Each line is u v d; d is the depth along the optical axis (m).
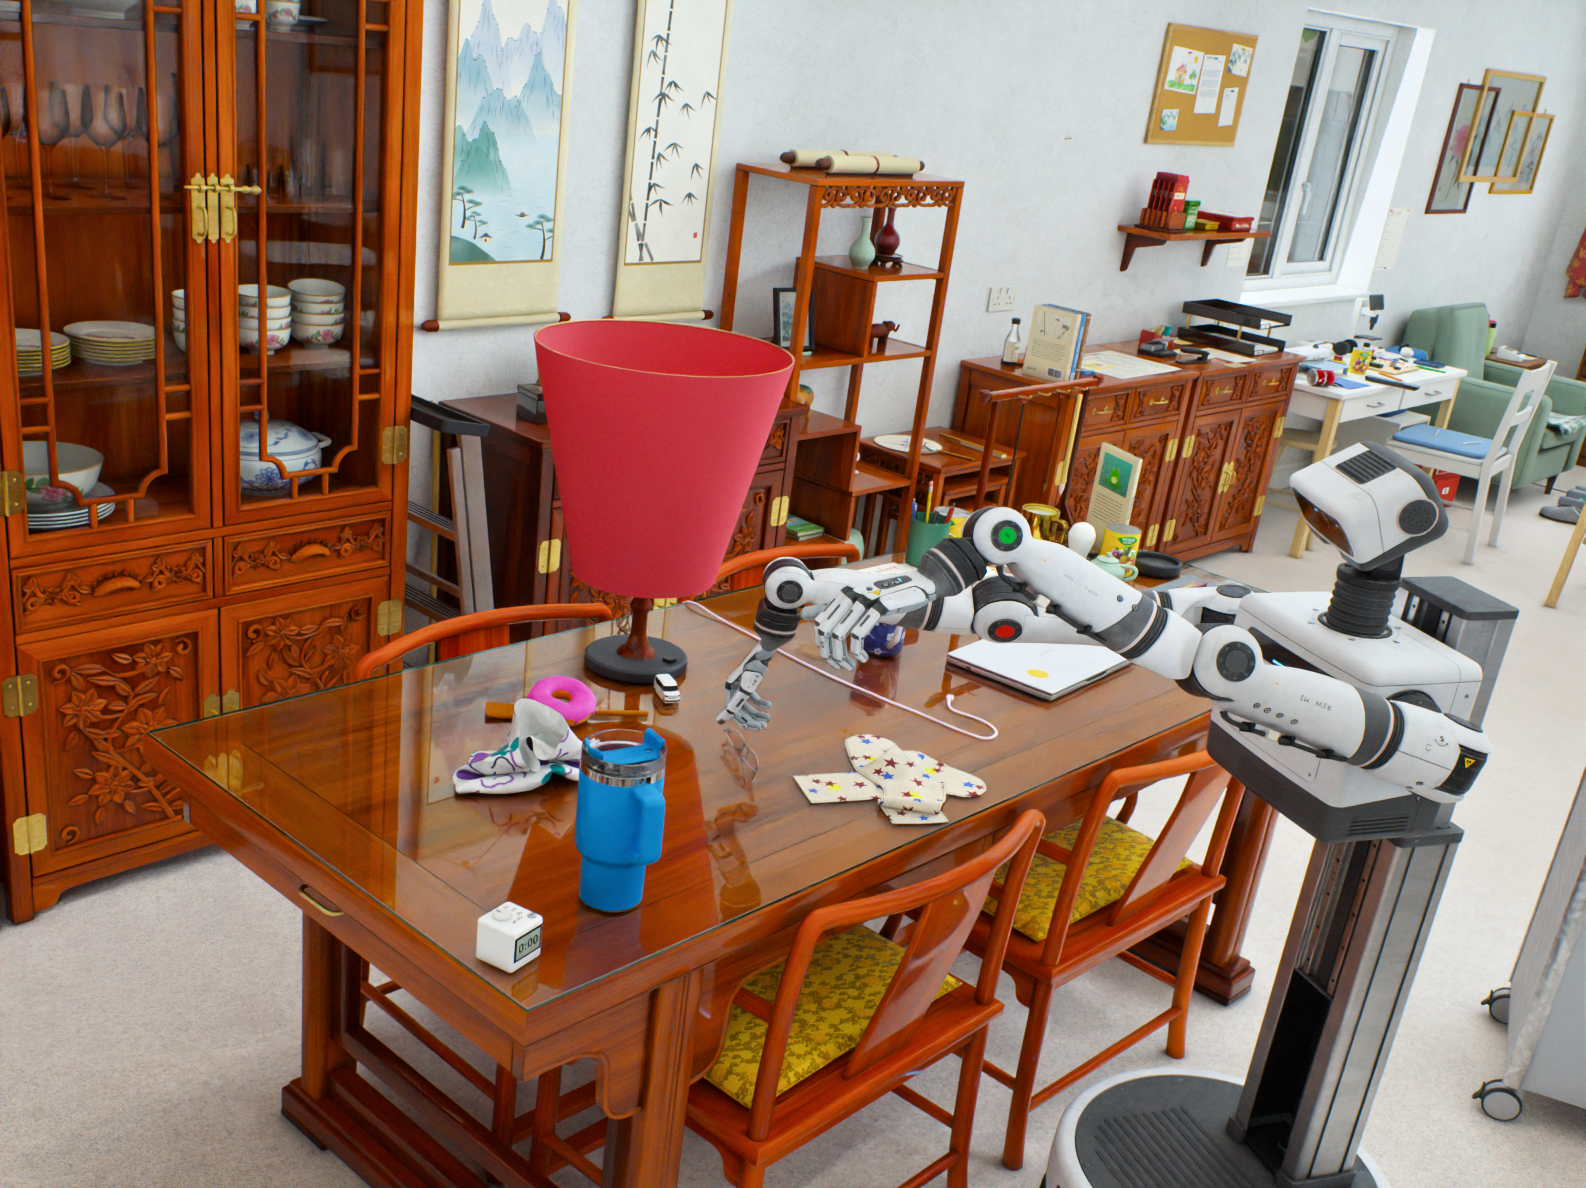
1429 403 7.730
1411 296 7.935
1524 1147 3.072
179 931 3.232
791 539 4.777
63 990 3.012
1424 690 2.030
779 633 2.292
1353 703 1.896
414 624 4.154
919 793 2.372
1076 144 5.476
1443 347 7.779
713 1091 2.294
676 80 4.102
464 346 3.953
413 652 4.185
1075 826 3.103
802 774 2.412
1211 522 6.219
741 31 4.228
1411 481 1.970
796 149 4.357
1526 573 6.747
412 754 2.329
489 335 3.995
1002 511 1.789
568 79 3.863
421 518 3.613
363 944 2.060
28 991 2.997
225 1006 3.022
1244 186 6.386
